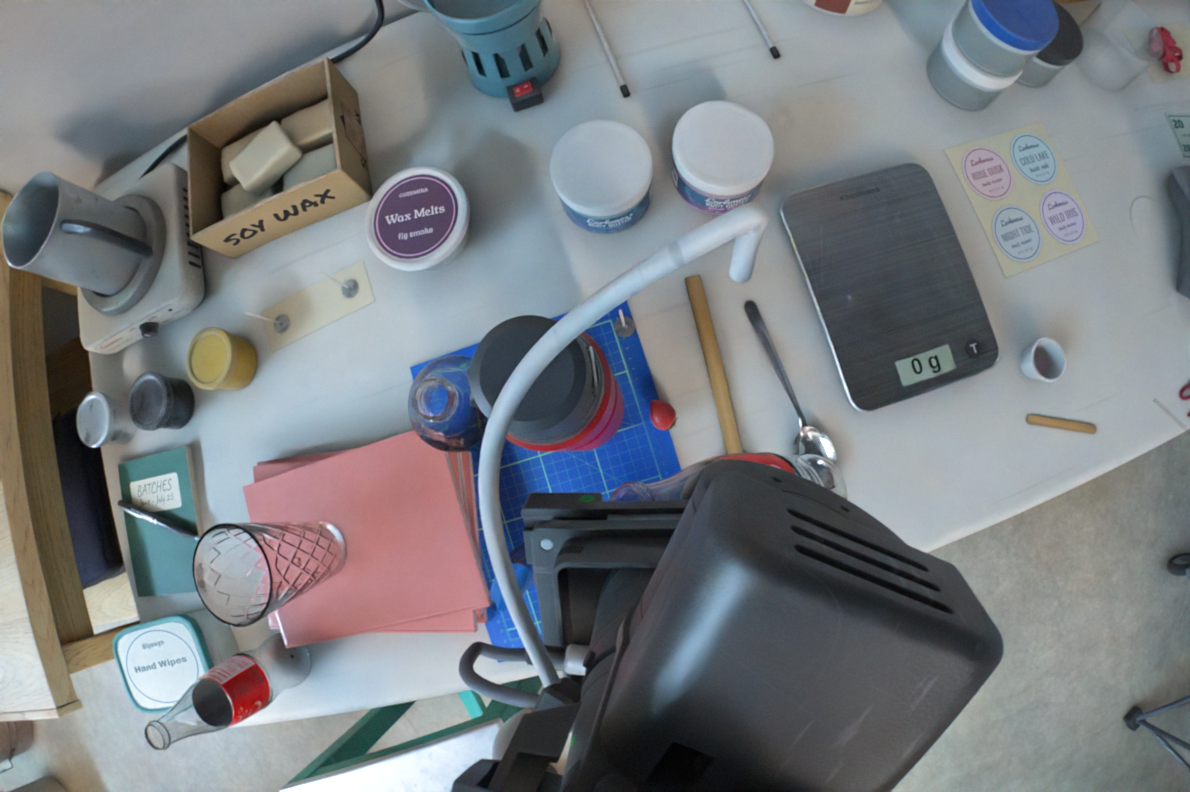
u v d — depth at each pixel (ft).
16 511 1.687
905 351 1.620
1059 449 1.596
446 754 1.722
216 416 1.902
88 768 4.501
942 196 1.694
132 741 4.451
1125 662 3.590
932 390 1.609
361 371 1.850
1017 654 3.729
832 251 1.663
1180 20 1.609
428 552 1.651
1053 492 1.593
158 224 1.785
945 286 1.618
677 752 0.333
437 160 1.878
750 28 1.801
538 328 0.960
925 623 0.247
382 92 1.925
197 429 1.908
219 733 4.350
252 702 1.435
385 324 1.852
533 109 1.856
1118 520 3.700
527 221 1.827
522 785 0.368
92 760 4.499
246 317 1.915
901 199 1.650
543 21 1.639
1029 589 3.760
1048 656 3.693
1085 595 3.692
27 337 2.037
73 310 3.062
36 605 1.651
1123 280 1.600
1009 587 3.782
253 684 1.461
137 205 1.790
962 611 0.267
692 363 1.742
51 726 4.588
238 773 4.307
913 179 1.650
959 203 1.686
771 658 0.263
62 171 1.968
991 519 1.610
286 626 1.692
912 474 1.649
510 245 1.827
